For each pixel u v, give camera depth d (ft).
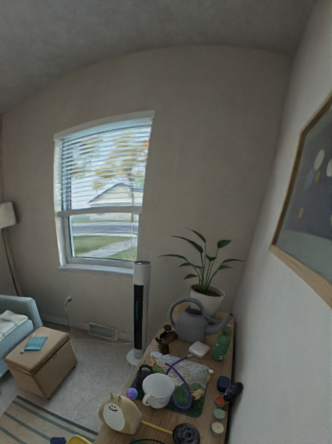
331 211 0.532
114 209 3.630
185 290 4.862
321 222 0.645
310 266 0.793
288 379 0.954
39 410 4.323
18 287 5.938
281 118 1.063
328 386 0.599
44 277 5.506
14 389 4.609
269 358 1.327
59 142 2.046
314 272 0.691
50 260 4.964
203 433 1.743
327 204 0.554
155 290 5.083
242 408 1.668
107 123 1.701
